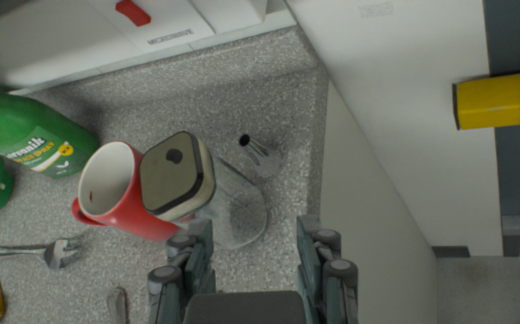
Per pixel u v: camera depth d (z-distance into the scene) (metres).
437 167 0.719
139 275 0.505
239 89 0.538
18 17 0.417
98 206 0.475
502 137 0.597
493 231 0.973
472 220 0.926
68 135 0.578
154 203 0.354
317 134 0.477
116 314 0.494
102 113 0.654
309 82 0.490
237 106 0.529
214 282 0.256
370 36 0.459
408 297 0.846
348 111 0.584
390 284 0.723
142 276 0.503
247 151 0.438
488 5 0.393
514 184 0.727
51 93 0.630
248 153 0.441
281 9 0.430
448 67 0.487
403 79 0.518
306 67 0.494
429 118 0.587
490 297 1.118
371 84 0.535
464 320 1.127
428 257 1.102
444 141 0.638
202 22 0.385
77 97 0.630
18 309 0.585
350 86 0.545
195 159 0.350
